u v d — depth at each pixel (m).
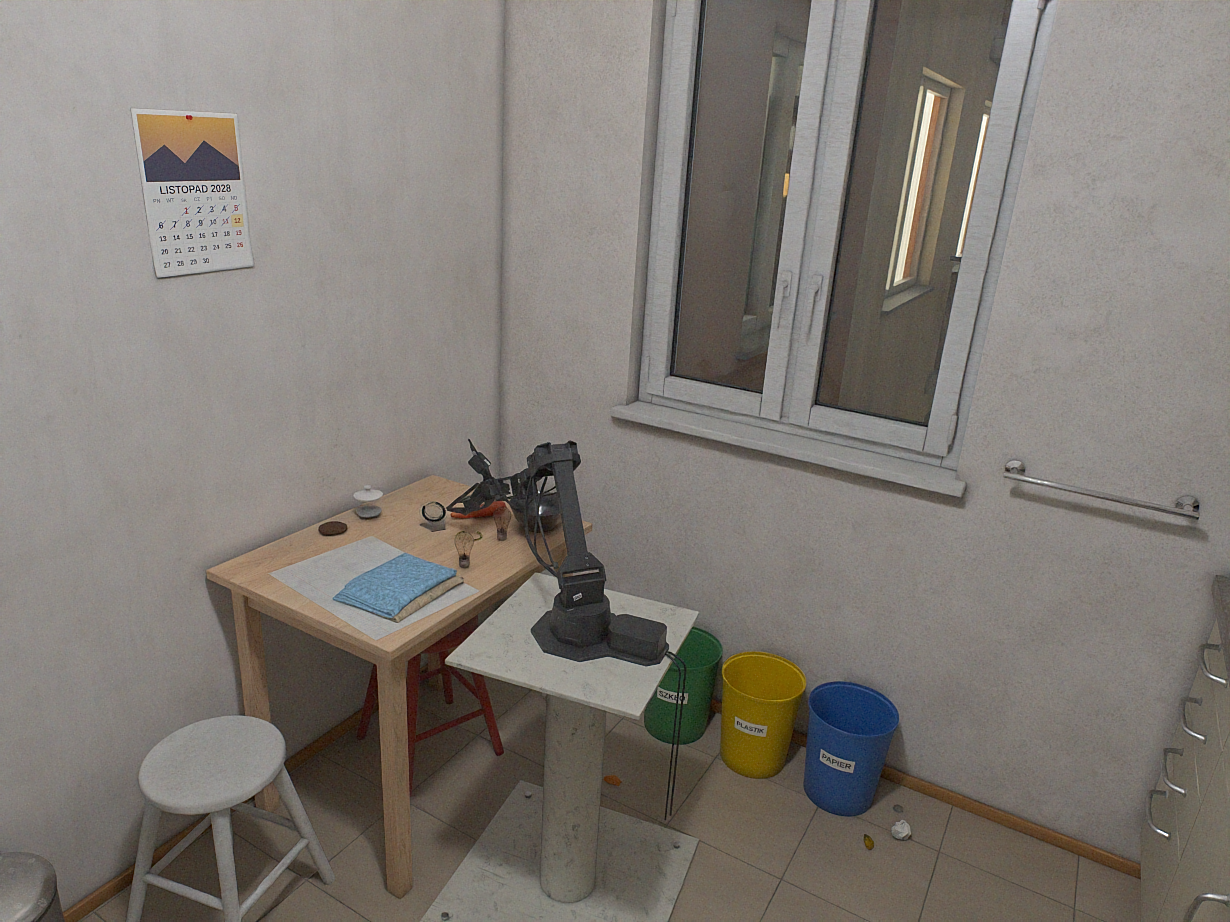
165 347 1.827
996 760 2.372
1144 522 2.017
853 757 2.308
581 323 2.673
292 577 2.010
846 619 2.488
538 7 2.449
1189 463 1.937
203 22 1.739
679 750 2.623
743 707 2.438
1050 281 1.978
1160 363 1.912
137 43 1.637
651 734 2.677
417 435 2.600
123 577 1.864
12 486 1.623
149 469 1.859
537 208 2.639
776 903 2.106
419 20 2.234
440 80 2.348
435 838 2.238
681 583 2.754
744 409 2.526
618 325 2.606
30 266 1.563
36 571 1.698
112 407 1.757
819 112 2.187
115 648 1.886
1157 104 1.787
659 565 2.779
